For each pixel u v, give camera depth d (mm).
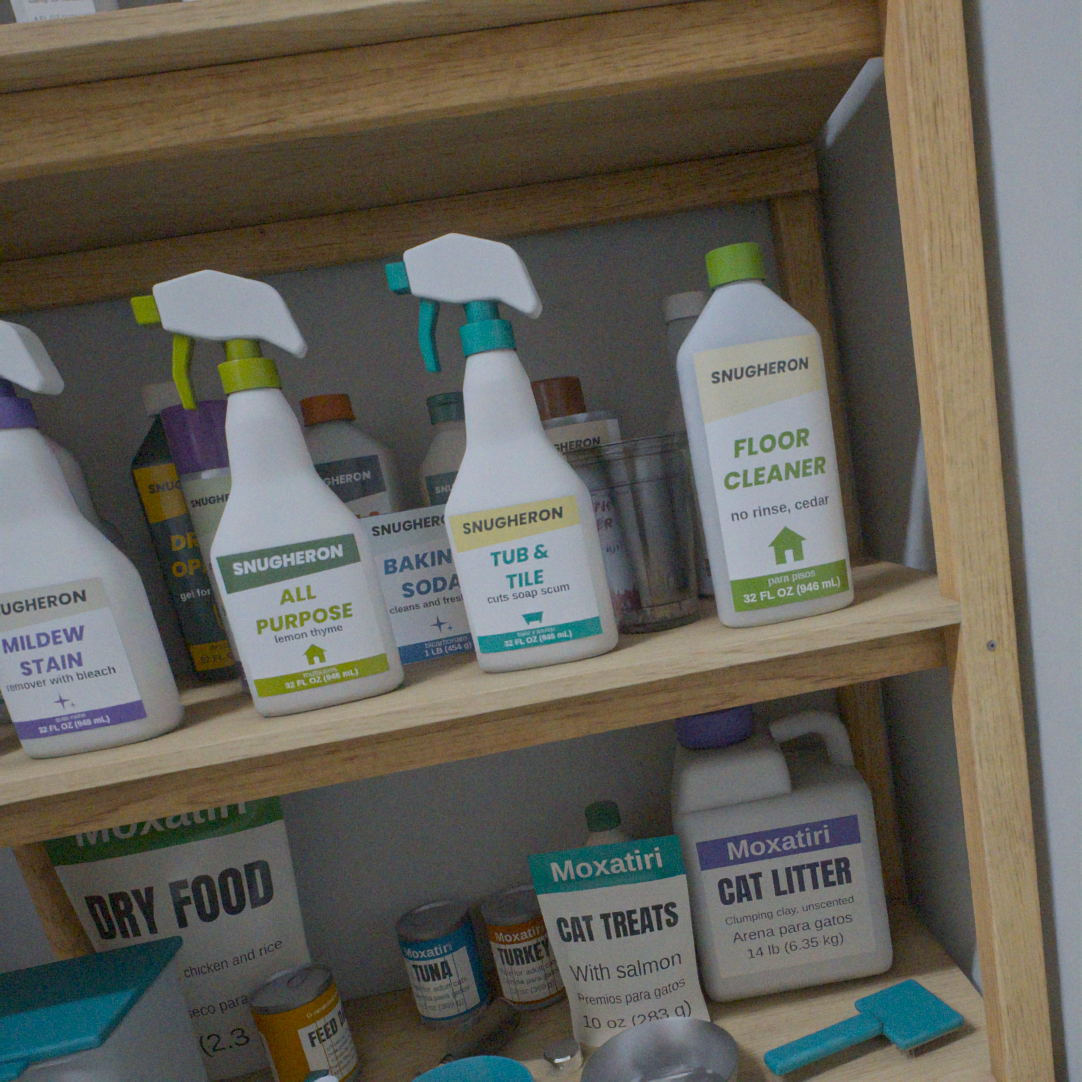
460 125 684
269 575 610
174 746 598
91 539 612
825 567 659
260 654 621
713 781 866
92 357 883
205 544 725
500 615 640
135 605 626
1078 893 660
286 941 945
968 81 555
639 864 855
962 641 638
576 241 911
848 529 969
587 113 703
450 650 772
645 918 858
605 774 1042
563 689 610
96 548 611
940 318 583
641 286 928
